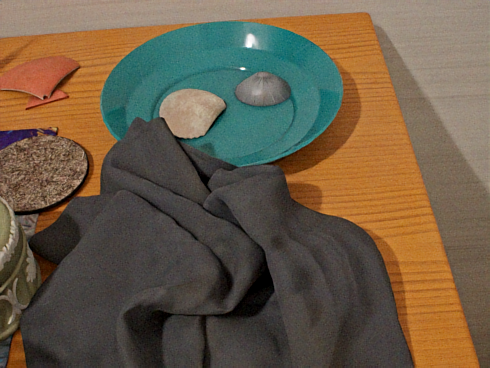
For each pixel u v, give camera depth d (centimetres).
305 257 36.1
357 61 55.3
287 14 62.5
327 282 35.8
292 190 45.7
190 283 36.1
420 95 69.6
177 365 35.3
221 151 47.8
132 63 52.6
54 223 44.2
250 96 51.0
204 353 35.7
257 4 61.7
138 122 44.9
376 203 44.5
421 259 41.2
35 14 61.4
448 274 40.3
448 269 40.6
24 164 48.0
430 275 40.3
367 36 57.7
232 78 53.6
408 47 65.5
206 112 49.3
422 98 69.9
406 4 62.2
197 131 48.8
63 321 39.0
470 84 68.8
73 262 39.6
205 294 35.7
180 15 62.2
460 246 86.7
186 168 42.2
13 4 60.6
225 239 38.1
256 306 39.3
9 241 36.6
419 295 39.4
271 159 43.7
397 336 36.4
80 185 46.4
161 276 39.0
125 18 62.1
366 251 37.9
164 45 54.2
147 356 34.9
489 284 92.6
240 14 62.3
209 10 61.9
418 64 66.9
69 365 36.5
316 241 37.5
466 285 92.6
